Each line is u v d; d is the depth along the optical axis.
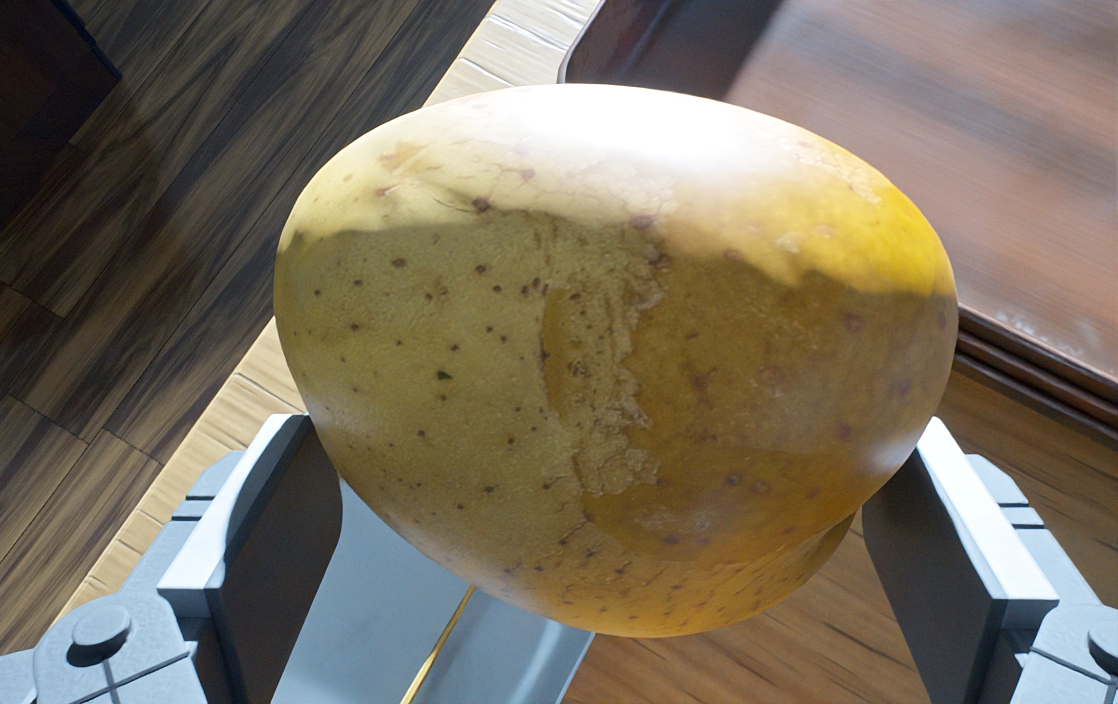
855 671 0.219
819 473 0.083
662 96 0.095
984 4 0.251
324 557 0.121
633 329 0.082
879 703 0.216
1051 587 0.086
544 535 0.091
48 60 1.223
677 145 0.087
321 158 1.303
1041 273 0.225
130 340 1.218
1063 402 0.220
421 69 1.348
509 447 0.087
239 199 1.284
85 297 1.241
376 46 1.363
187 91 1.345
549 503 0.089
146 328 1.223
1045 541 0.098
